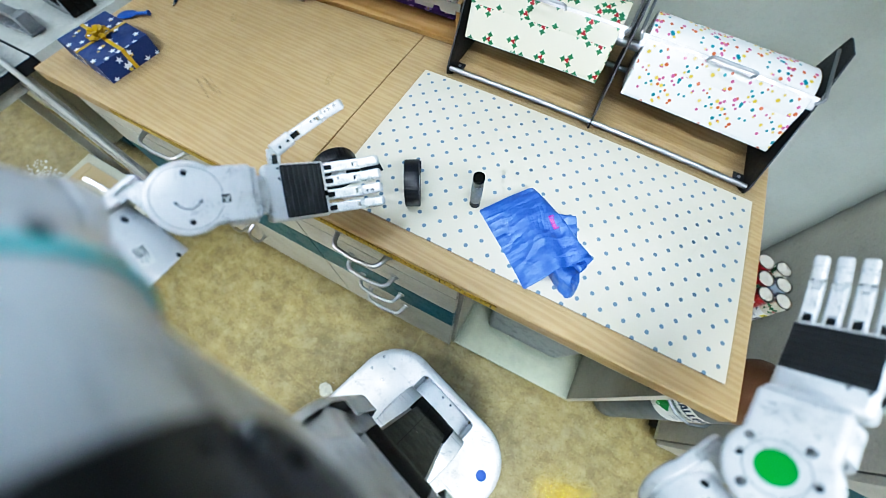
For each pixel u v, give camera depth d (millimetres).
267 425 96
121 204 336
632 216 647
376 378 1009
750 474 267
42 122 1899
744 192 671
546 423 1304
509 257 603
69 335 75
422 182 669
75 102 1493
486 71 810
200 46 840
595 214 647
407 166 581
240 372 1355
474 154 700
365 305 1485
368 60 820
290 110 748
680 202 664
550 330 559
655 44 593
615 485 1217
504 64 823
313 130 724
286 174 454
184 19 889
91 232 109
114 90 772
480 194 605
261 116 739
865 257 749
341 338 1424
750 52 560
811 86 539
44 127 1883
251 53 828
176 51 832
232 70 802
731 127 613
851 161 761
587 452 1263
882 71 608
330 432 307
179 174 348
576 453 1261
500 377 1373
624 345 550
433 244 618
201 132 719
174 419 75
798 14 607
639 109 772
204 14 898
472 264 604
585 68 663
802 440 259
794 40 641
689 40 577
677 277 597
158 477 63
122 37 780
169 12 903
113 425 68
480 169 684
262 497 78
